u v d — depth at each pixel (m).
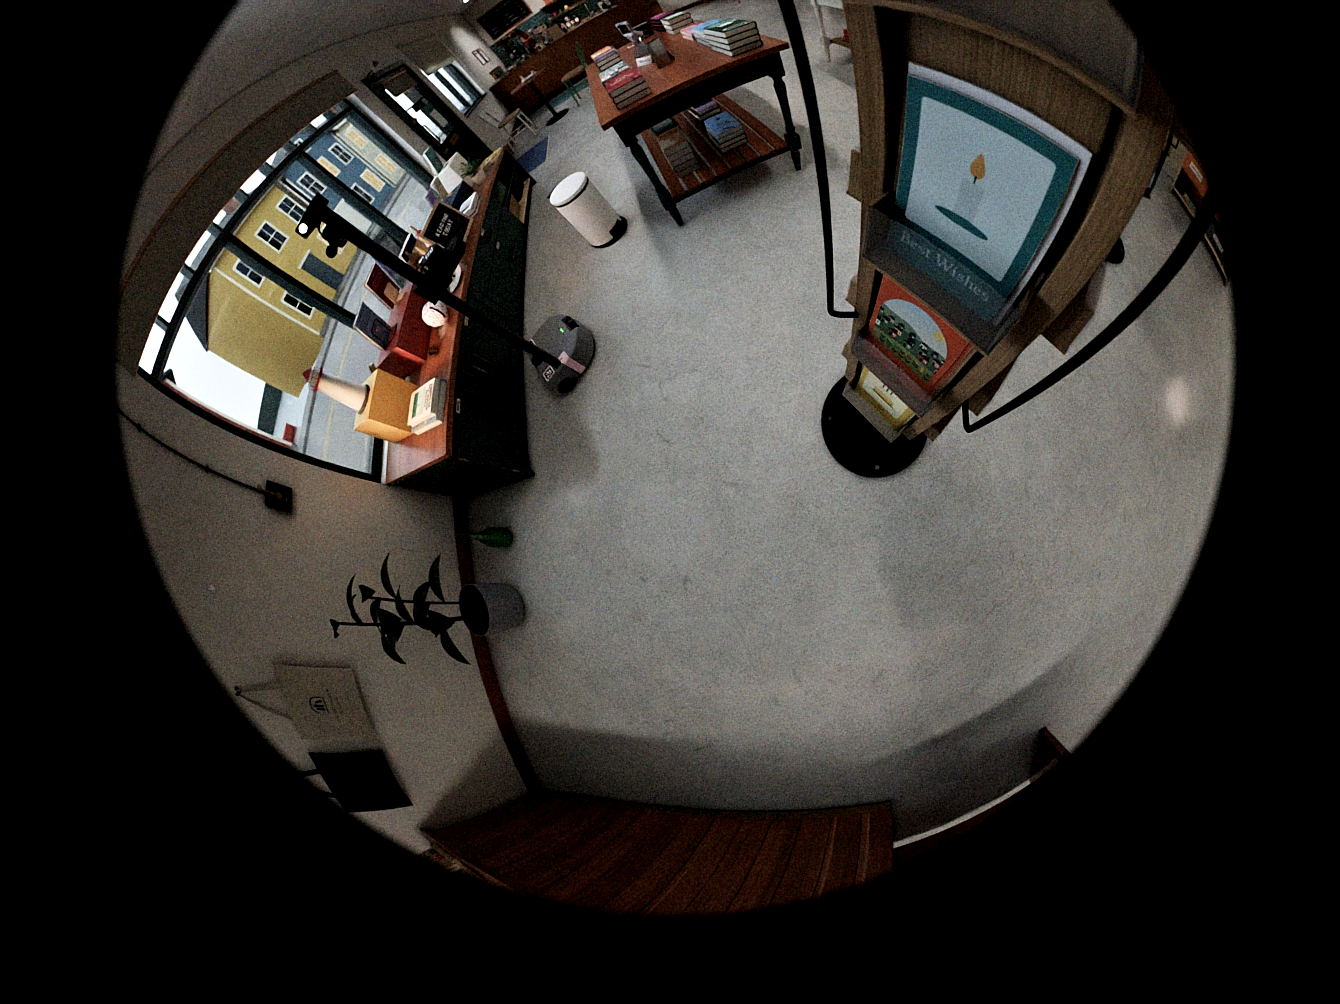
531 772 0.756
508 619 1.136
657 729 0.813
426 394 1.195
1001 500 0.724
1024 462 0.723
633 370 1.558
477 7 3.711
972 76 0.102
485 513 1.597
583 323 1.825
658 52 1.205
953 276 0.223
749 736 0.695
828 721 0.628
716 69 1.060
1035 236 0.127
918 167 0.187
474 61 3.833
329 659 0.450
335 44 1.051
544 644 1.152
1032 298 0.159
